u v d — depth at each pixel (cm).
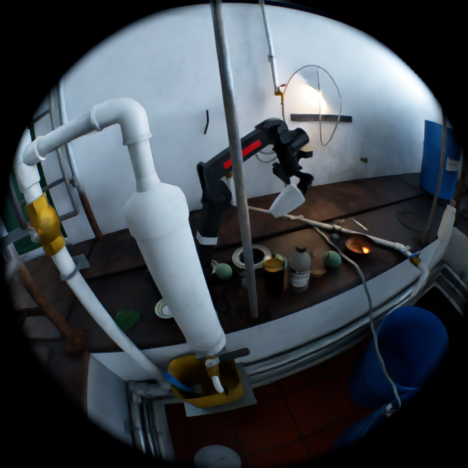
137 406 59.2
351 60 96.5
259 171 128.6
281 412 87.4
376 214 106.2
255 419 85.6
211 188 53.7
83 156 92.5
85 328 60.4
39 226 23.7
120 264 91.3
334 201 119.6
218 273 77.0
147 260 32.7
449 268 91.7
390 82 108.8
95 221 108.3
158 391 66.5
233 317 65.5
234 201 126.4
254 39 82.3
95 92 75.7
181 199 30.9
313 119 117.1
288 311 65.8
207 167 51.5
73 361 48.1
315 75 101.3
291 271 67.1
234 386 67.1
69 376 42.3
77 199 103.5
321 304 68.7
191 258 35.4
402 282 87.7
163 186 30.1
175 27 67.8
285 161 62.7
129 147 25.3
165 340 59.6
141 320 66.2
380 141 137.5
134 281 83.5
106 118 21.4
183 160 113.2
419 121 134.6
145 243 30.3
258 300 69.6
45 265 96.6
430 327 70.3
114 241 109.9
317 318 73.5
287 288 73.1
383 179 146.7
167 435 72.7
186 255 34.1
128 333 61.3
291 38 84.4
